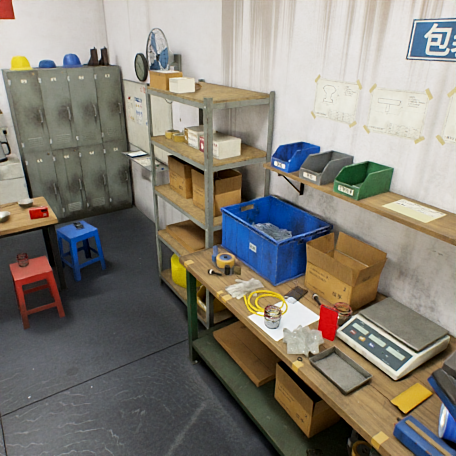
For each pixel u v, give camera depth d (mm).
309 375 1655
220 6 2800
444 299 1864
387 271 2105
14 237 4662
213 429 2379
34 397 2606
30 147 4448
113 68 4593
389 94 1858
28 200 3643
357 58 1961
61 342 3067
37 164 4558
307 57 2231
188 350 2972
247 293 2177
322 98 2206
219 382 2697
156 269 3993
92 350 2985
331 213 2353
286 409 2245
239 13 2642
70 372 2794
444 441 1383
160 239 3471
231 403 2544
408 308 1878
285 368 2286
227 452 2248
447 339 1727
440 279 1858
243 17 2617
